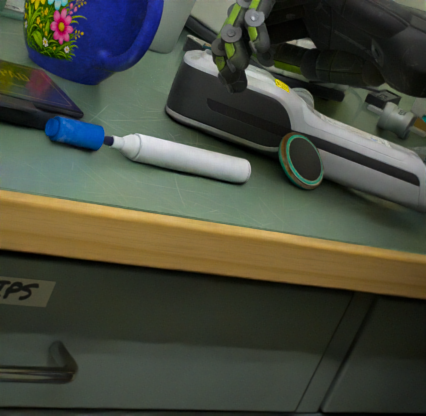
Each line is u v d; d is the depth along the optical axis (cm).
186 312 74.7
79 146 71.1
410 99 146.2
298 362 83.2
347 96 129.1
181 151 74.7
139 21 84.3
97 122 78.7
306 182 84.1
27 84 73.6
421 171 87.7
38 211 60.7
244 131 86.5
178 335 75.3
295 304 80.2
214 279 74.8
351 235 78.6
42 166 65.8
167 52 109.4
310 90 117.9
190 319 75.2
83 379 72.5
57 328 69.4
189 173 76.4
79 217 62.3
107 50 84.0
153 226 65.5
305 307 80.9
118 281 70.4
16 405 70.5
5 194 59.6
